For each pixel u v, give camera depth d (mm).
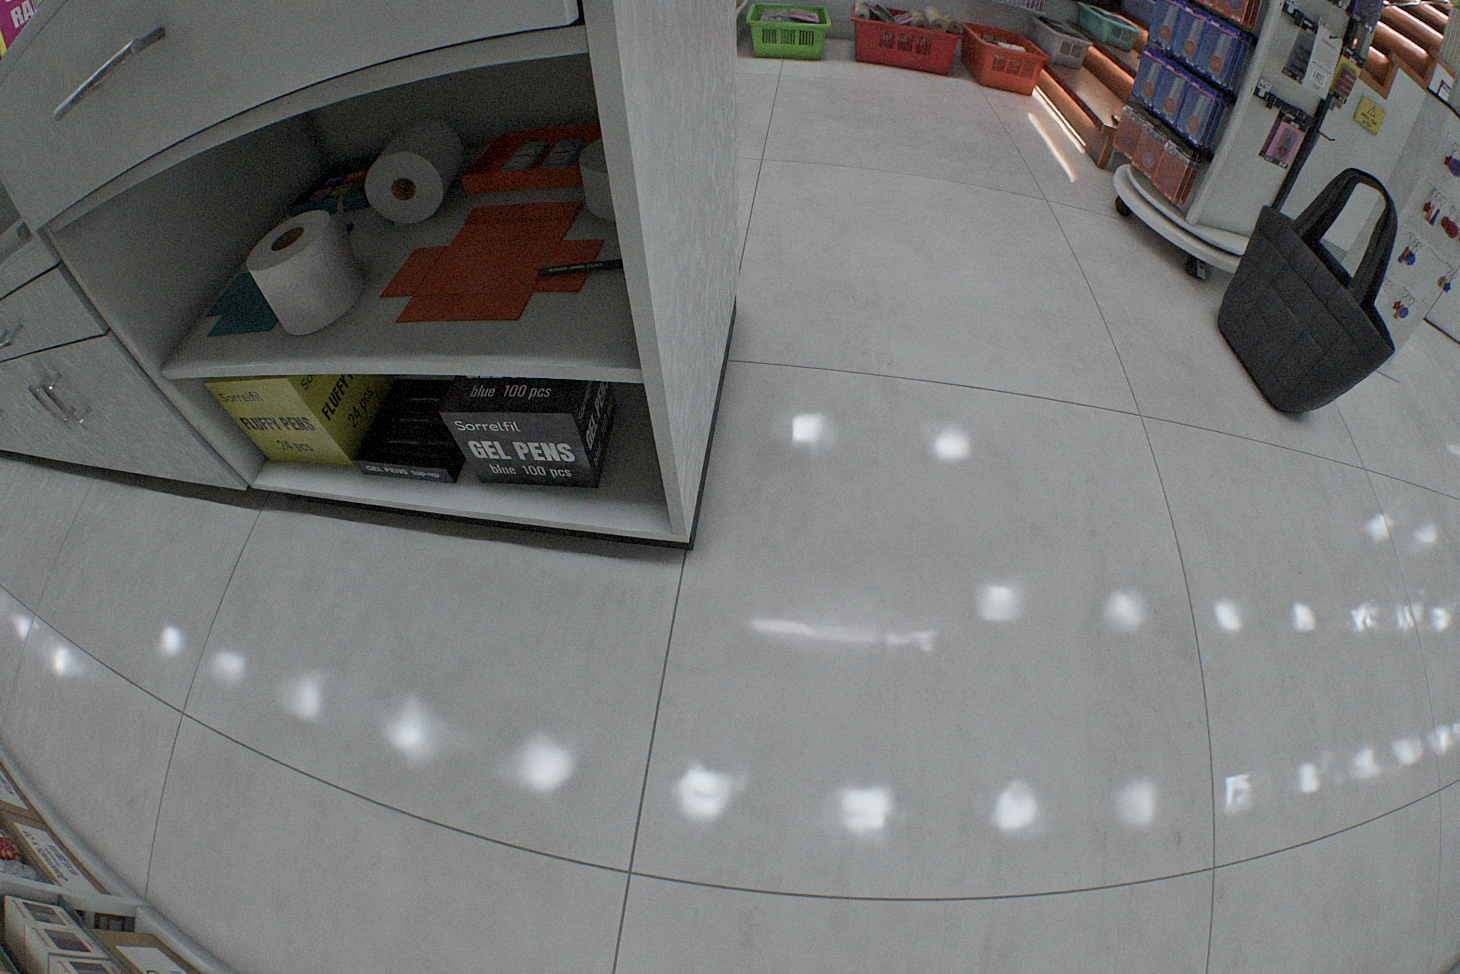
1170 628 728
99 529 866
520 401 647
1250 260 942
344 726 686
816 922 567
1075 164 1512
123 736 635
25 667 670
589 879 598
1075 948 514
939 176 1391
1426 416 983
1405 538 769
